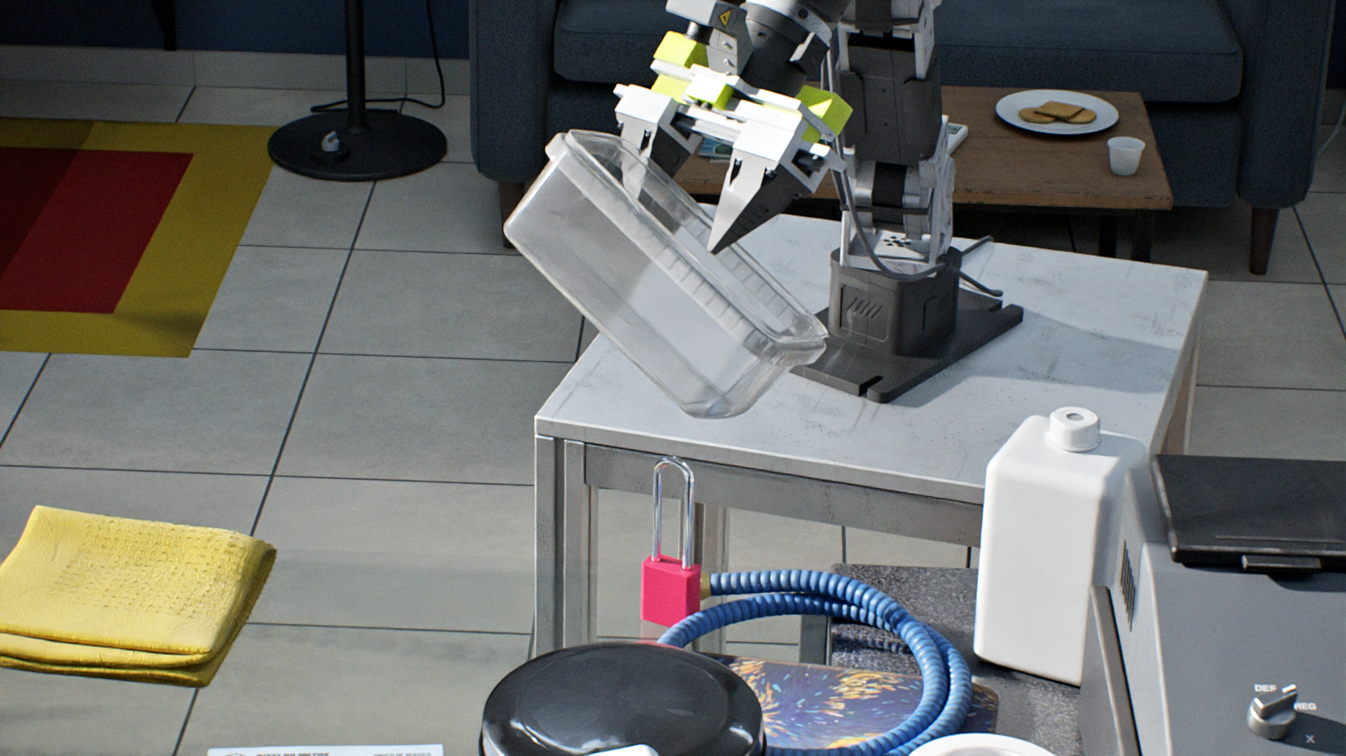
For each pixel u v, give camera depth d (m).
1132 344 2.343
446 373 4.431
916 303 2.274
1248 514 1.694
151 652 1.902
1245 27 4.655
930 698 1.869
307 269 4.774
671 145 1.846
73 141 5.269
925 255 2.282
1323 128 5.461
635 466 2.200
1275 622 1.629
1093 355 2.323
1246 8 4.647
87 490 4.068
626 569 3.898
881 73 2.132
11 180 5.095
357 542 3.950
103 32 5.505
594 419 2.202
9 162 5.171
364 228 4.934
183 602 1.954
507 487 4.102
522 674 1.766
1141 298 2.426
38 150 5.226
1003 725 1.875
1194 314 2.402
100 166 5.161
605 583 3.863
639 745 1.693
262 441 4.214
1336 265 4.877
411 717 3.558
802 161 1.758
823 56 1.808
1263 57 4.607
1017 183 4.030
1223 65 4.595
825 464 2.149
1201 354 4.548
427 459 4.174
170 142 5.273
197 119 5.383
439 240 4.894
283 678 3.633
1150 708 1.629
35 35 5.513
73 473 4.113
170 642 1.901
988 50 4.601
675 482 2.195
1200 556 1.657
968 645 1.965
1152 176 4.065
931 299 2.288
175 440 4.212
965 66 4.611
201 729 3.524
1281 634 1.622
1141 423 2.215
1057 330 2.365
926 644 1.922
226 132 5.324
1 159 5.183
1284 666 1.605
